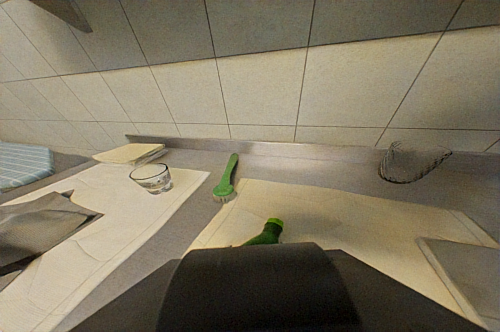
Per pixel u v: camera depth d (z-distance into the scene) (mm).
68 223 262
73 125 708
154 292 62
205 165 451
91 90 527
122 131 637
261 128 446
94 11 354
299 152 443
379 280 61
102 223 276
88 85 515
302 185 340
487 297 149
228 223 260
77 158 952
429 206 268
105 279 194
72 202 330
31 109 713
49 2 325
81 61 457
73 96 573
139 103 508
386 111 332
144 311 51
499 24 220
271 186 343
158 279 73
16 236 231
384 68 286
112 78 469
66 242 245
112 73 456
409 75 283
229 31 311
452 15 226
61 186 392
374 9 242
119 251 226
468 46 242
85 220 282
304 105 370
